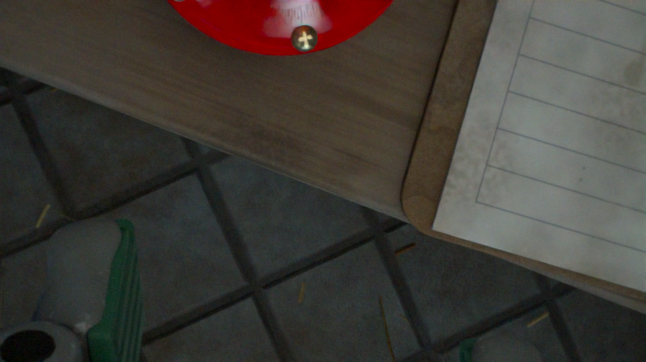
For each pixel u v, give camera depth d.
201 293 1.355
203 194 1.353
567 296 1.406
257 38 0.444
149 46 0.487
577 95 0.503
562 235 0.504
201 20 0.443
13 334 0.242
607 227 0.506
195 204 1.352
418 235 1.384
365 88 0.498
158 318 1.350
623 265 0.507
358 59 0.497
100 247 0.260
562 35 0.502
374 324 1.380
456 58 0.498
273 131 0.493
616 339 1.415
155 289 1.349
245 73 0.491
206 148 1.352
